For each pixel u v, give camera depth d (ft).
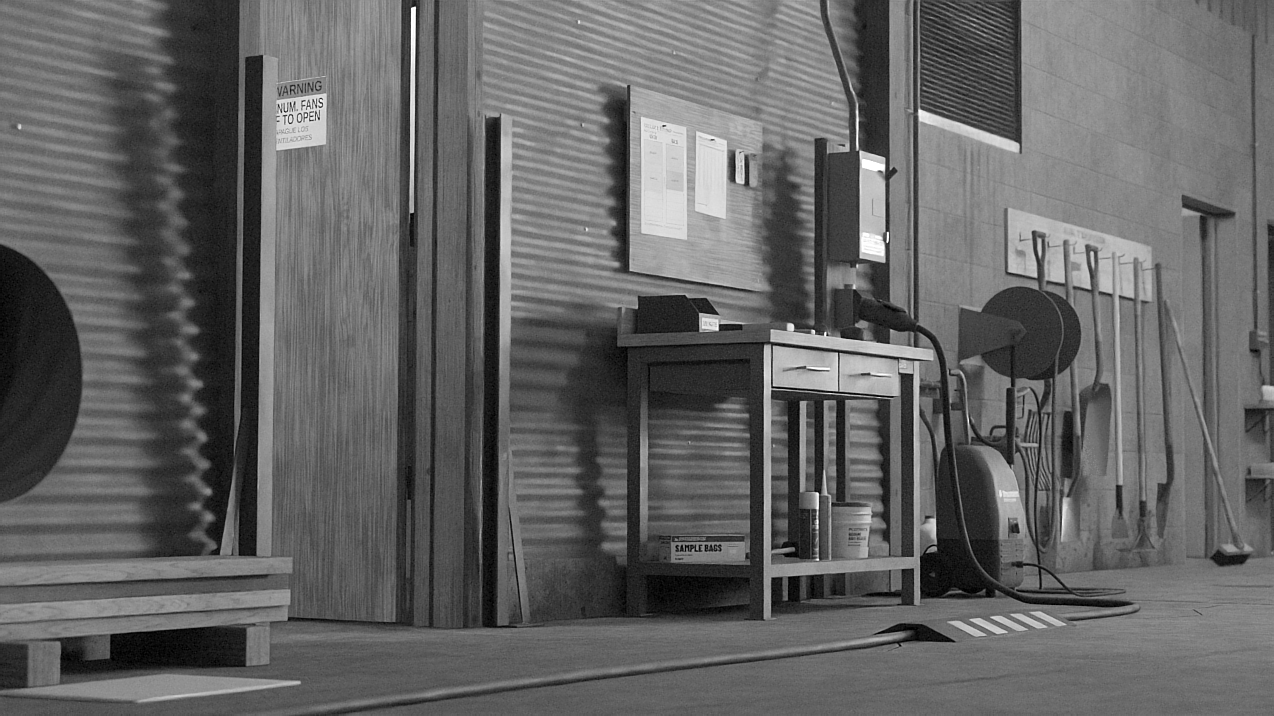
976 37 34.966
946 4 36.913
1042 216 36.802
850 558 25.934
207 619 17.262
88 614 16.175
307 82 23.274
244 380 19.197
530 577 23.032
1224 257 45.639
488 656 18.326
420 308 22.444
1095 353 37.485
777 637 20.808
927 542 31.740
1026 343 33.429
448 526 22.139
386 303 22.470
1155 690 15.499
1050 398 36.894
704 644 19.833
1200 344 45.654
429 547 22.190
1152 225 41.303
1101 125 39.205
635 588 24.310
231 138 19.473
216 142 19.558
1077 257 37.906
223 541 18.826
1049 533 36.704
